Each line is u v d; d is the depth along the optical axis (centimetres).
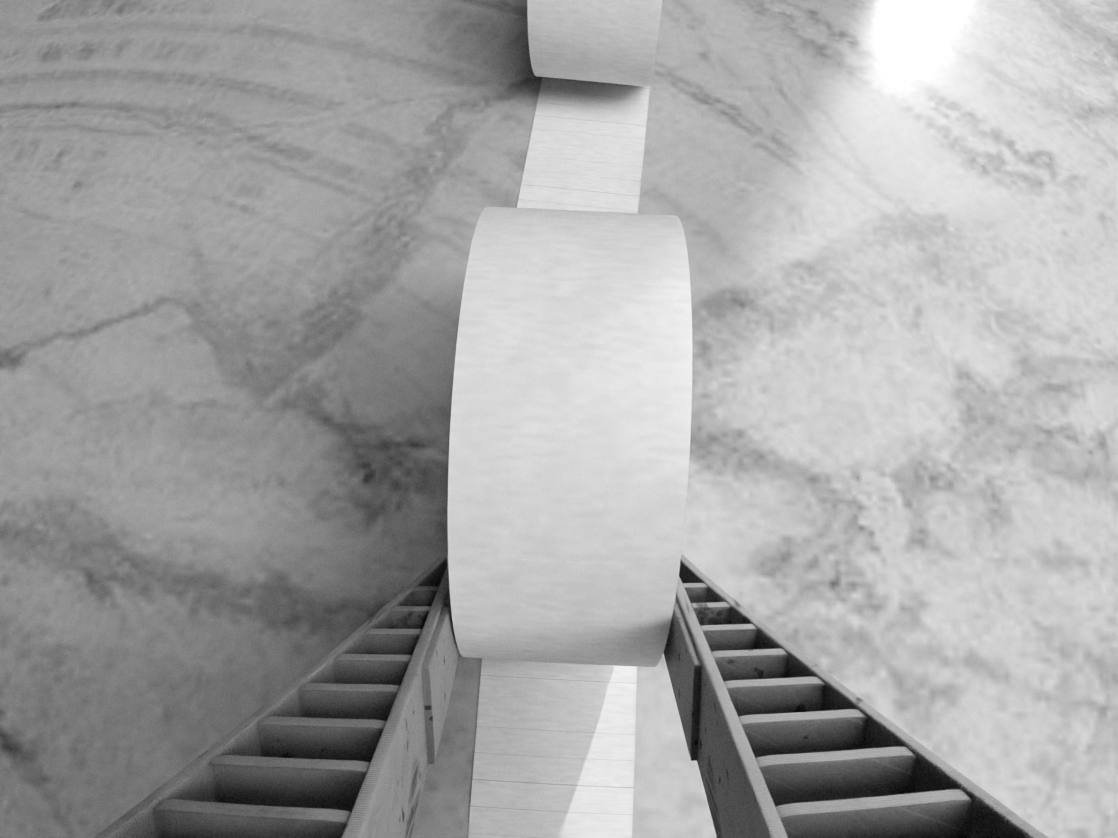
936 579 19.4
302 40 27.3
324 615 19.0
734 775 9.0
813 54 27.2
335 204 24.1
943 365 22.0
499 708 18.1
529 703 18.2
